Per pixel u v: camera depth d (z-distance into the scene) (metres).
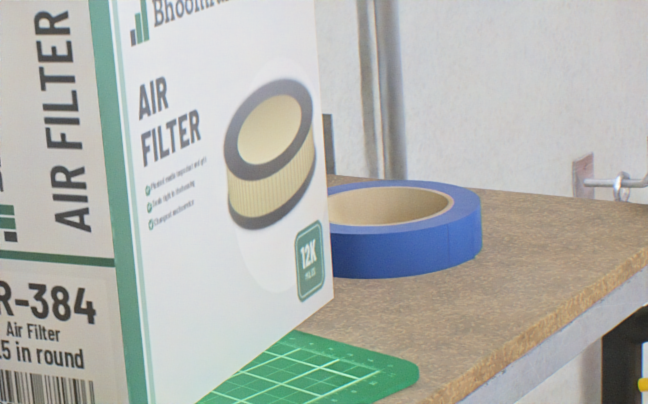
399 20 1.200
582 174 1.506
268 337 0.806
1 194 0.711
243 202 0.778
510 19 1.386
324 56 1.183
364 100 1.227
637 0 1.577
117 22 0.679
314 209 0.842
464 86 1.337
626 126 1.581
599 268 0.874
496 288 0.864
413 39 1.272
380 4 1.192
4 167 0.706
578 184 1.501
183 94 0.726
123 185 0.689
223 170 0.760
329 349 0.797
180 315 0.734
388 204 0.985
